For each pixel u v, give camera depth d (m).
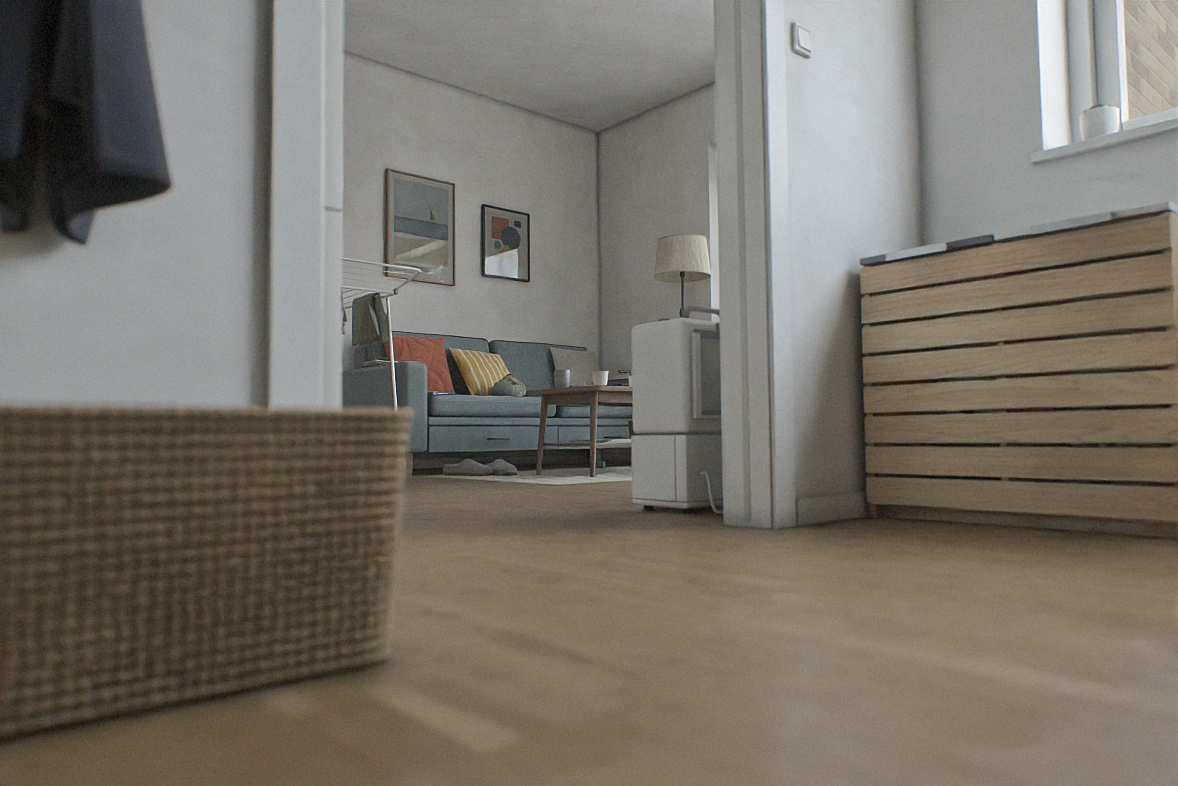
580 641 0.787
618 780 0.469
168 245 0.960
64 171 0.812
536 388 5.492
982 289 1.722
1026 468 1.647
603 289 6.322
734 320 1.789
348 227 4.999
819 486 1.826
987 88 2.086
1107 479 1.538
